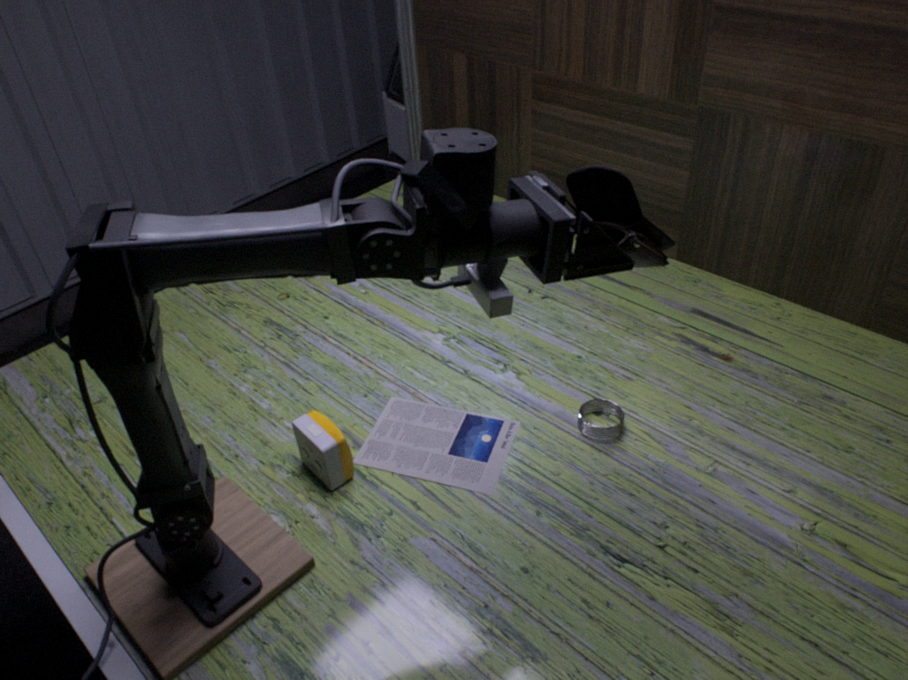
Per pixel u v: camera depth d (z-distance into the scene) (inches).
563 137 56.95
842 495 36.46
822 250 46.49
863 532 34.62
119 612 32.95
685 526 35.57
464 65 60.64
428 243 25.71
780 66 42.83
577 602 32.64
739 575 33.21
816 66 41.43
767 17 42.01
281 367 47.57
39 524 38.17
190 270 24.50
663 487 37.60
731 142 47.32
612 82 51.43
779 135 44.87
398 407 43.74
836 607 31.63
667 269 54.10
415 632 31.96
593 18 50.03
